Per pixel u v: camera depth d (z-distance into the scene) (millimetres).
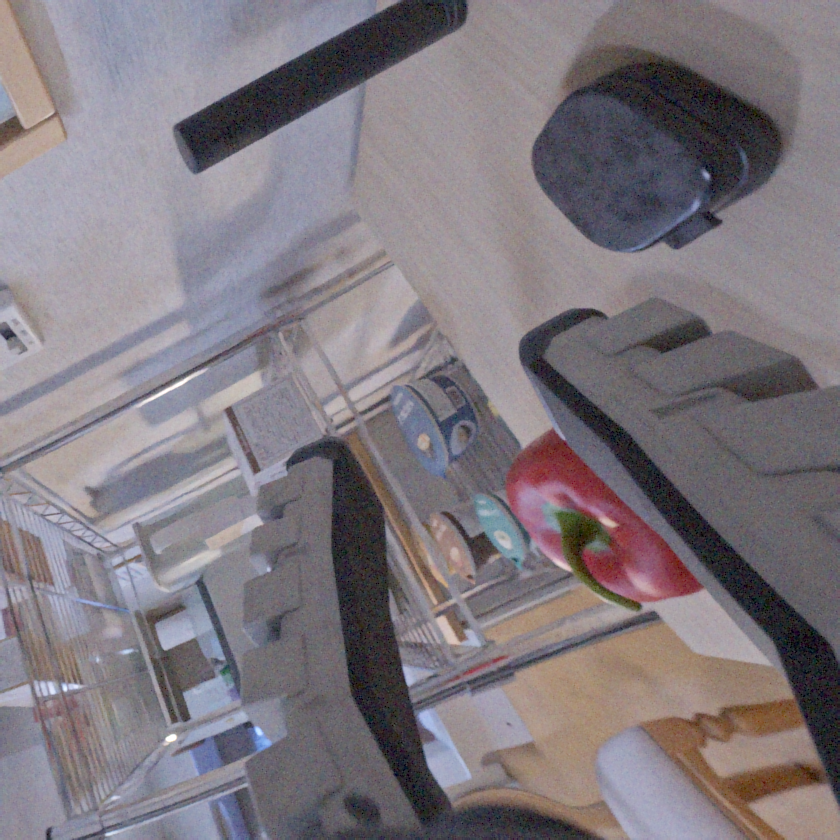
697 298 218
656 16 191
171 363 657
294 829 64
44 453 616
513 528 638
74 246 451
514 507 285
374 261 552
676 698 1683
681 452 62
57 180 394
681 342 72
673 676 1649
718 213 195
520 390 352
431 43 277
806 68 166
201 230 486
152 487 1005
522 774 3146
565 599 1989
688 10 183
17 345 475
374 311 750
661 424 65
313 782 64
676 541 62
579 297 273
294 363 552
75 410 669
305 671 77
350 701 70
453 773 2787
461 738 2840
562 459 250
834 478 53
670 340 73
